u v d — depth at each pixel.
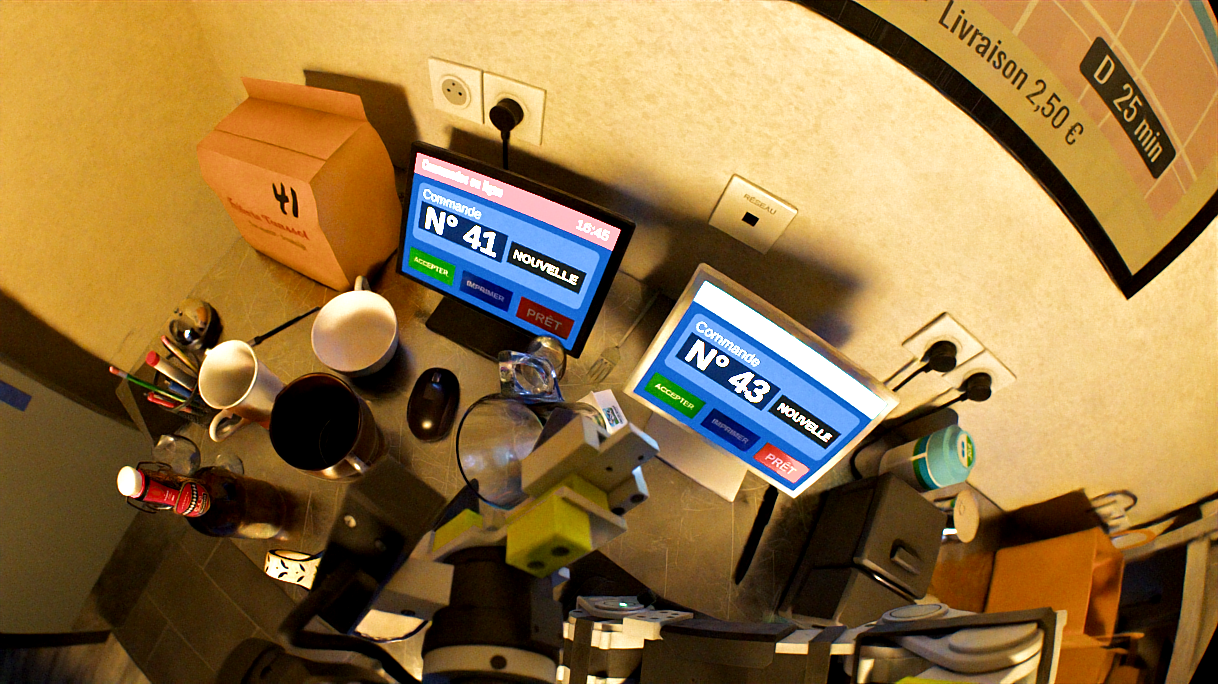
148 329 0.932
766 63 0.289
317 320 0.507
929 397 0.422
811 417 0.367
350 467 0.397
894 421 0.502
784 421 0.385
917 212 0.288
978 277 0.274
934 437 0.386
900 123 0.244
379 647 0.148
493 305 0.502
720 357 0.396
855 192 0.323
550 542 0.151
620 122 0.433
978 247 0.256
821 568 0.380
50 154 0.488
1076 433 0.233
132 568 0.949
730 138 0.371
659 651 0.228
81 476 0.700
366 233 0.544
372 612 0.390
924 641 0.092
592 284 0.437
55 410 0.593
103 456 0.761
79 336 0.720
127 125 0.633
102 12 0.431
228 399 0.447
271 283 0.605
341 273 0.526
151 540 1.014
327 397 0.459
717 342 0.392
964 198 0.240
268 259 0.626
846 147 0.298
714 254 0.506
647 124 0.416
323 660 1.025
